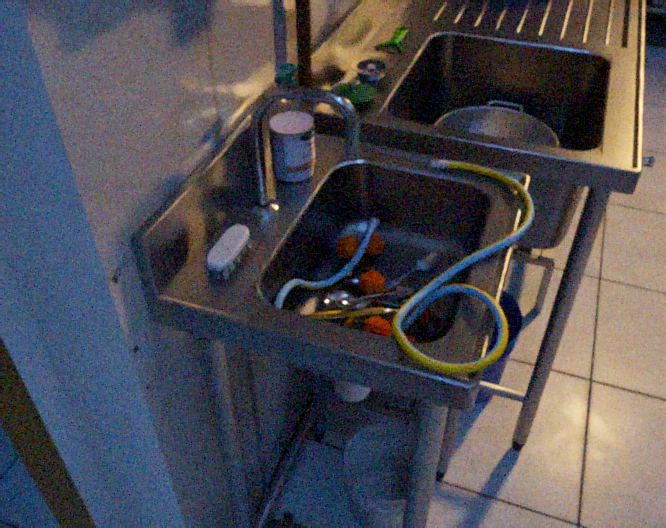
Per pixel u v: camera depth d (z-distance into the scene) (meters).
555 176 1.116
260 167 0.928
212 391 0.963
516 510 1.547
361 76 1.315
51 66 0.593
